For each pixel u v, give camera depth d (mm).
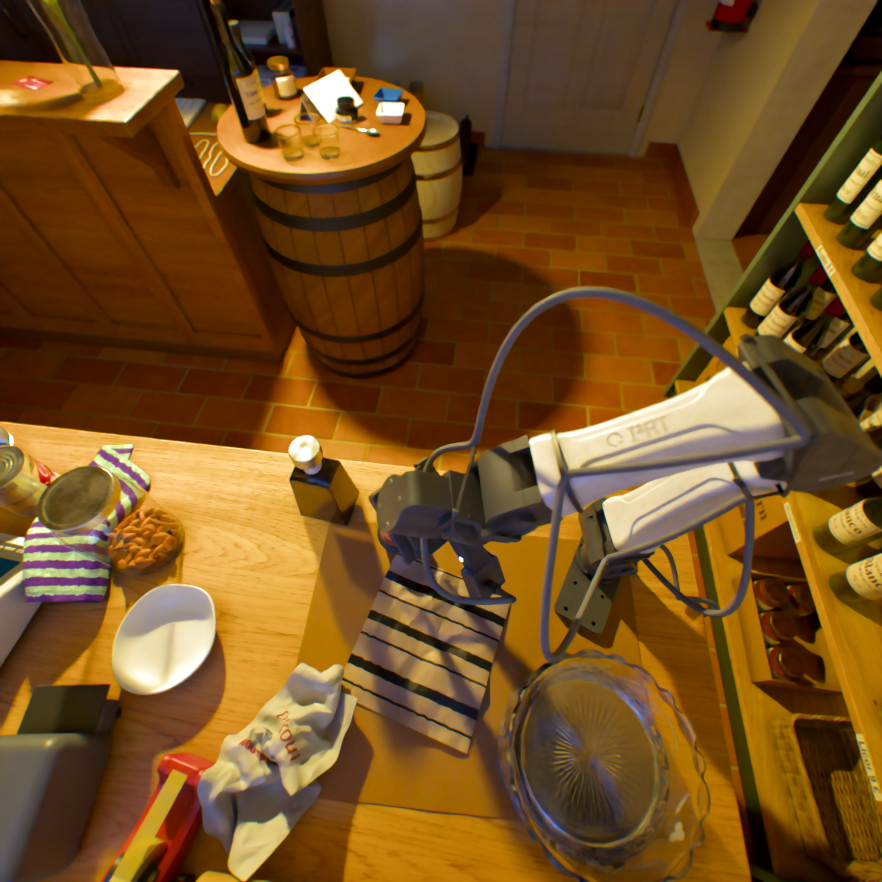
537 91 2766
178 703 582
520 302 2237
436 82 2787
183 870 497
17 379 1969
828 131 2089
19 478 667
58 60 2533
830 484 370
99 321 1889
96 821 519
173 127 1190
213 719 573
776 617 1222
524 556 685
